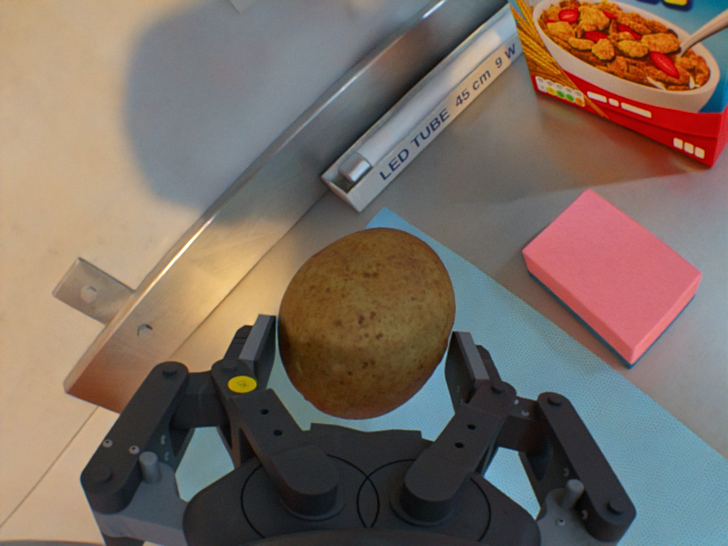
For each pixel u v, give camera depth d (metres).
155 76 0.289
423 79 0.401
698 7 0.183
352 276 0.170
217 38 0.301
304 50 0.347
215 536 0.083
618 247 0.241
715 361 0.215
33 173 0.266
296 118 0.378
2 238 0.271
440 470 0.099
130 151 0.306
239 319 0.390
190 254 0.364
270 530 0.087
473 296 0.304
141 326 0.367
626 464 0.213
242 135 0.356
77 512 0.450
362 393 0.161
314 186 0.405
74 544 0.474
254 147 0.369
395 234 0.190
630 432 0.220
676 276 0.217
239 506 0.092
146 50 0.274
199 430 0.351
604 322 0.226
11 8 0.208
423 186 0.371
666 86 0.245
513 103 0.373
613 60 0.265
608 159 0.307
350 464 0.109
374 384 0.160
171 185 0.341
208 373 0.144
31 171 0.264
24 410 0.346
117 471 0.092
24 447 0.362
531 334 0.274
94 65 0.257
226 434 0.138
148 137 0.310
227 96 0.331
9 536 0.403
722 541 0.171
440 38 0.395
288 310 0.175
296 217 0.411
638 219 0.277
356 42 0.370
